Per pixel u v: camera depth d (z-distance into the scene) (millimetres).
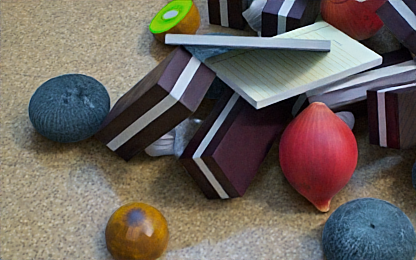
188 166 705
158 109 685
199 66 694
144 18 898
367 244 643
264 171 751
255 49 763
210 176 702
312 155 683
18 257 689
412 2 739
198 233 705
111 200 730
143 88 698
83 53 860
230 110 724
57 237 703
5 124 793
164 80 665
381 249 642
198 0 918
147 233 671
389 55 763
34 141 778
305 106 742
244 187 706
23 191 737
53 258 688
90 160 761
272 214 718
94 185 741
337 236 656
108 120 736
